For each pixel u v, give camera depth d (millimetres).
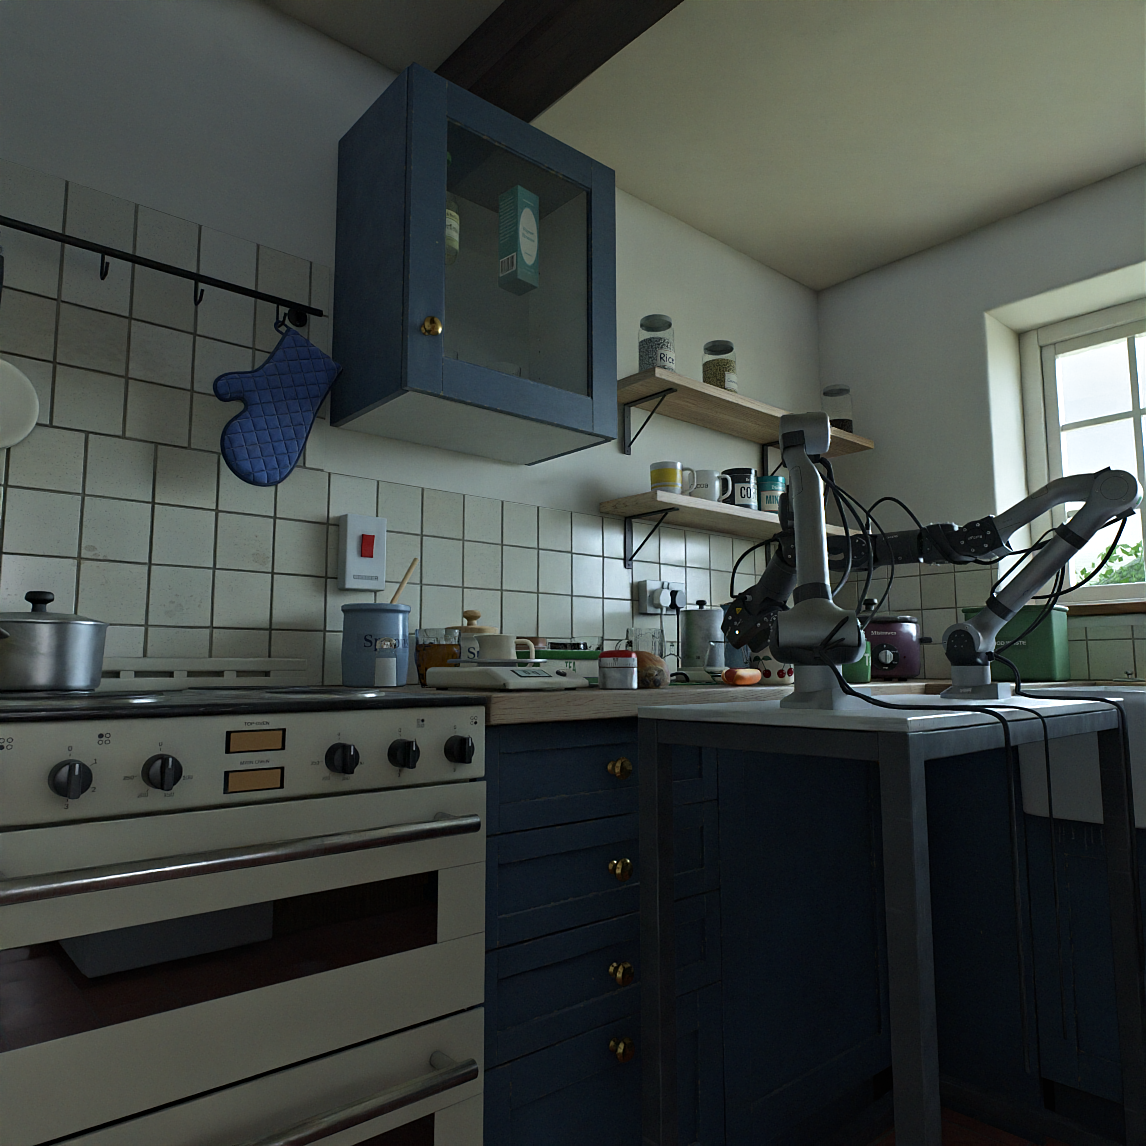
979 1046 1738
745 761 1483
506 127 1598
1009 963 1705
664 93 1872
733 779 1444
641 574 2160
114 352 1379
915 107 1920
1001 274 2387
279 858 821
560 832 1183
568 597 1988
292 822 893
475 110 1551
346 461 1647
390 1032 973
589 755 1242
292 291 1594
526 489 1942
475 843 1042
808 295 2822
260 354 1542
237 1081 858
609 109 1925
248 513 1503
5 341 1279
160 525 1403
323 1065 892
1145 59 1771
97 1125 775
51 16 1367
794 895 1544
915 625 2148
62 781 744
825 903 1606
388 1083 939
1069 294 2305
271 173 1595
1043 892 1667
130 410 1387
